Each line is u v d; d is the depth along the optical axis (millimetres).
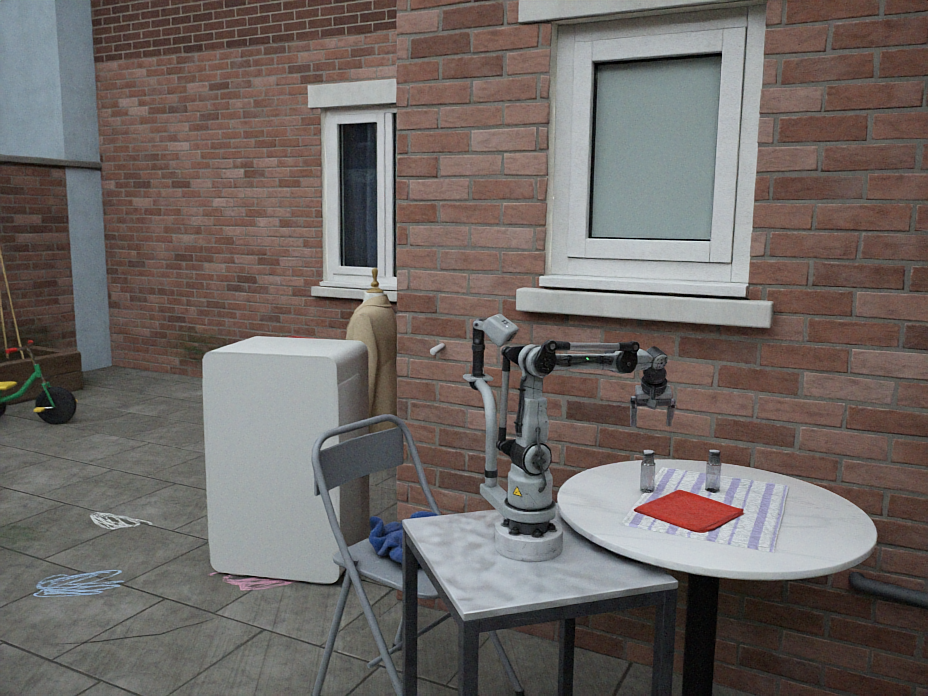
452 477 2686
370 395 4200
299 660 2470
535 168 2406
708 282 2247
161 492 3939
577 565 1595
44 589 2913
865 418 2082
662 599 1528
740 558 1551
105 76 6715
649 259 2333
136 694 2288
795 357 2141
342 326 5936
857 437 2098
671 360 2297
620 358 1657
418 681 2367
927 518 2048
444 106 2520
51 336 6605
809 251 2090
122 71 6619
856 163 2014
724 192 2212
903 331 2018
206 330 6573
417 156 2585
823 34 2010
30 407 5608
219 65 6141
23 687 2313
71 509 3699
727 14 2161
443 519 1828
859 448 2099
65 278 6678
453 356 2622
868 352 2058
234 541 3002
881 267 2019
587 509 1803
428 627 2277
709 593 1837
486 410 1785
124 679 2357
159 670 2405
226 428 2937
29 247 6368
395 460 2410
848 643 2179
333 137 5806
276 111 5953
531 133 2396
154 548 3280
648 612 2430
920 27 1914
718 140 2201
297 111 5864
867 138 1998
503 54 2407
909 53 1931
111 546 3295
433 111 2536
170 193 6553
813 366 2123
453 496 2694
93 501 3804
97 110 6815
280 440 2902
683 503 1811
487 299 2539
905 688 2126
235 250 6316
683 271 2305
